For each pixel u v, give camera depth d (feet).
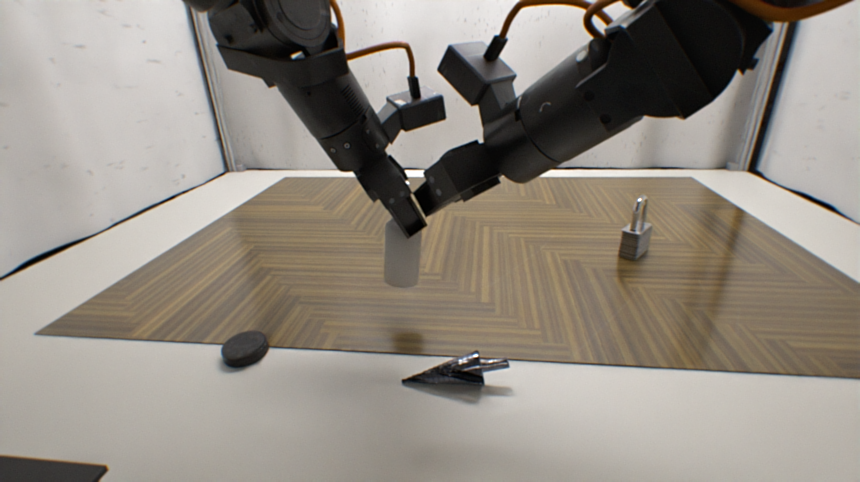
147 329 1.583
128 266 2.093
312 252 2.154
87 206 2.461
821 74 2.592
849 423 1.100
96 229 2.520
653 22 0.632
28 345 1.528
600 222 2.388
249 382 1.315
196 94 3.396
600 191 2.894
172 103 3.115
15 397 1.290
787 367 1.286
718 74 0.646
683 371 1.294
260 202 2.928
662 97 0.704
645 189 2.900
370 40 3.255
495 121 0.983
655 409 1.164
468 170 0.942
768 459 1.014
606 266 1.911
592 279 1.809
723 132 3.223
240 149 3.806
